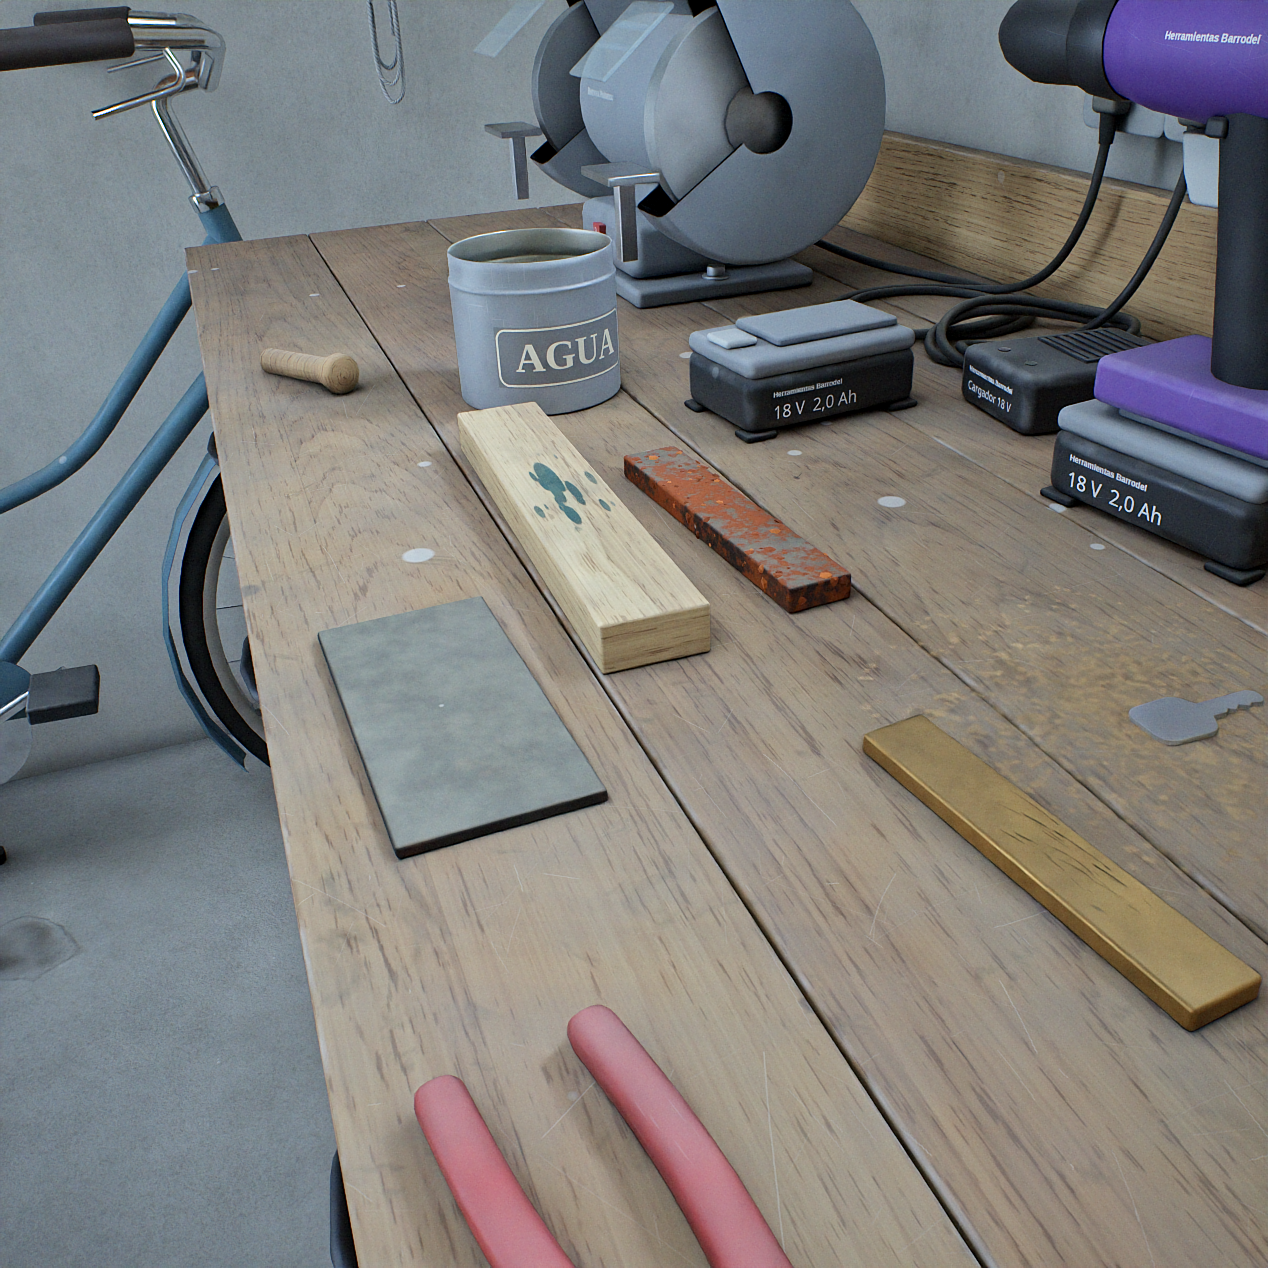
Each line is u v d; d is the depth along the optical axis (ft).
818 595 1.624
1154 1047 0.970
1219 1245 0.820
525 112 5.699
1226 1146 0.887
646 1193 0.875
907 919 1.110
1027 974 1.044
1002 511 1.876
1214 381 1.638
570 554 1.644
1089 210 2.616
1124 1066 0.955
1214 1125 0.903
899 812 1.246
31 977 5.075
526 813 1.247
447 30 5.421
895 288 3.008
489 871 1.192
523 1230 0.805
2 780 5.024
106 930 5.309
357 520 1.953
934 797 1.230
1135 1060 0.959
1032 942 1.077
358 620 1.657
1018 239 2.972
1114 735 1.345
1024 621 1.576
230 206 5.443
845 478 2.017
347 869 1.204
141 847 5.805
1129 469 1.751
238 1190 4.146
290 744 1.401
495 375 2.323
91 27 3.267
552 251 2.501
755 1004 1.028
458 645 1.552
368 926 1.131
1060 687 1.435
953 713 1.399
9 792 6.242
